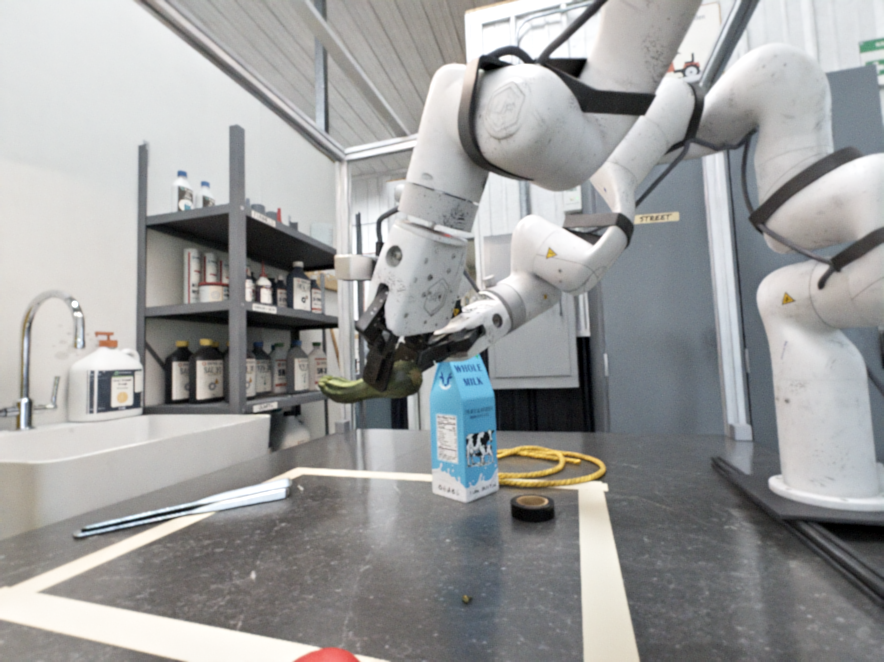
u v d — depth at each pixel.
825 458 0.528
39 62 1.208
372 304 0.398
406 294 0.386
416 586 0.420
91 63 1.347
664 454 0.918
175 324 1.593
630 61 0.350
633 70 0.352
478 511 0.619
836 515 0.490
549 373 1.716
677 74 1.741
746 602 0.373
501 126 0.306
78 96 1.304
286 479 0.728
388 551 0.499
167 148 1.601
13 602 0.417
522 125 0.298
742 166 0.656
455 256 0.423
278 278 1.898
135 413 1.304
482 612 0.373
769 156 0.578
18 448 1.018
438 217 0.379
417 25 4.164
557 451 0.945
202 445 0.961
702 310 1.272
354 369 1.439
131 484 0.802
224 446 1.025
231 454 1.047
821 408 0.531
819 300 0.524
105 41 1.395
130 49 1.478
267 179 2.162
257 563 0.481
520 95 0.295
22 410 1.069
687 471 0.783
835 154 0.521
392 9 3.964
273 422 1.897
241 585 0.434
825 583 0.398
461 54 4.563
